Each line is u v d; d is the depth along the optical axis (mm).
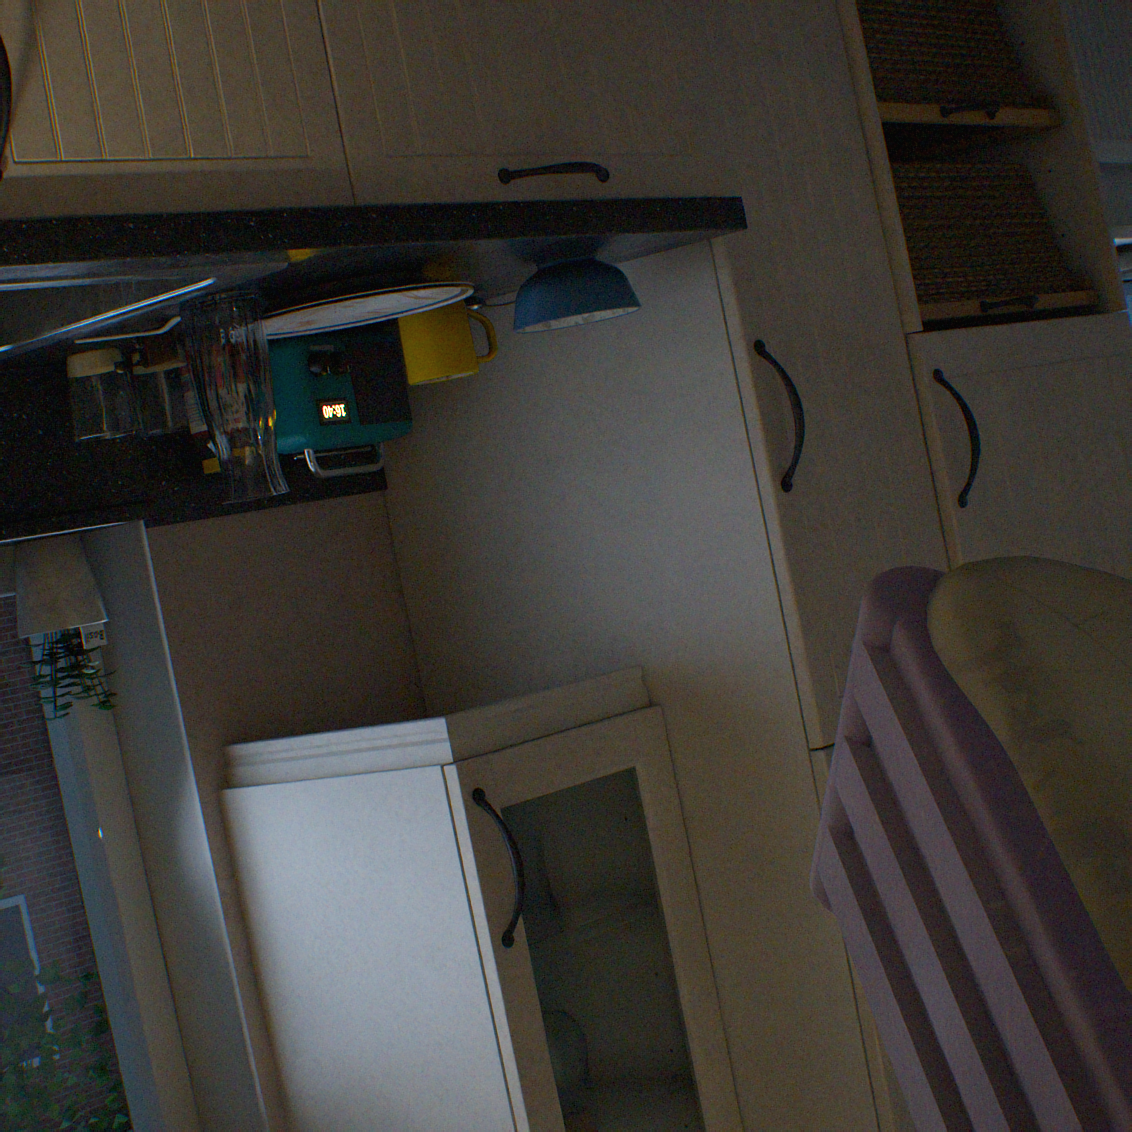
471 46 2472
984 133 3554
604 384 2923
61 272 2058
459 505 3087
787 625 2812
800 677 2811
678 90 2737
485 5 2498
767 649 2832
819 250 2941
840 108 3024
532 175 2488
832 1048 2850
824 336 2922
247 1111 2886
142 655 2885
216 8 2204
